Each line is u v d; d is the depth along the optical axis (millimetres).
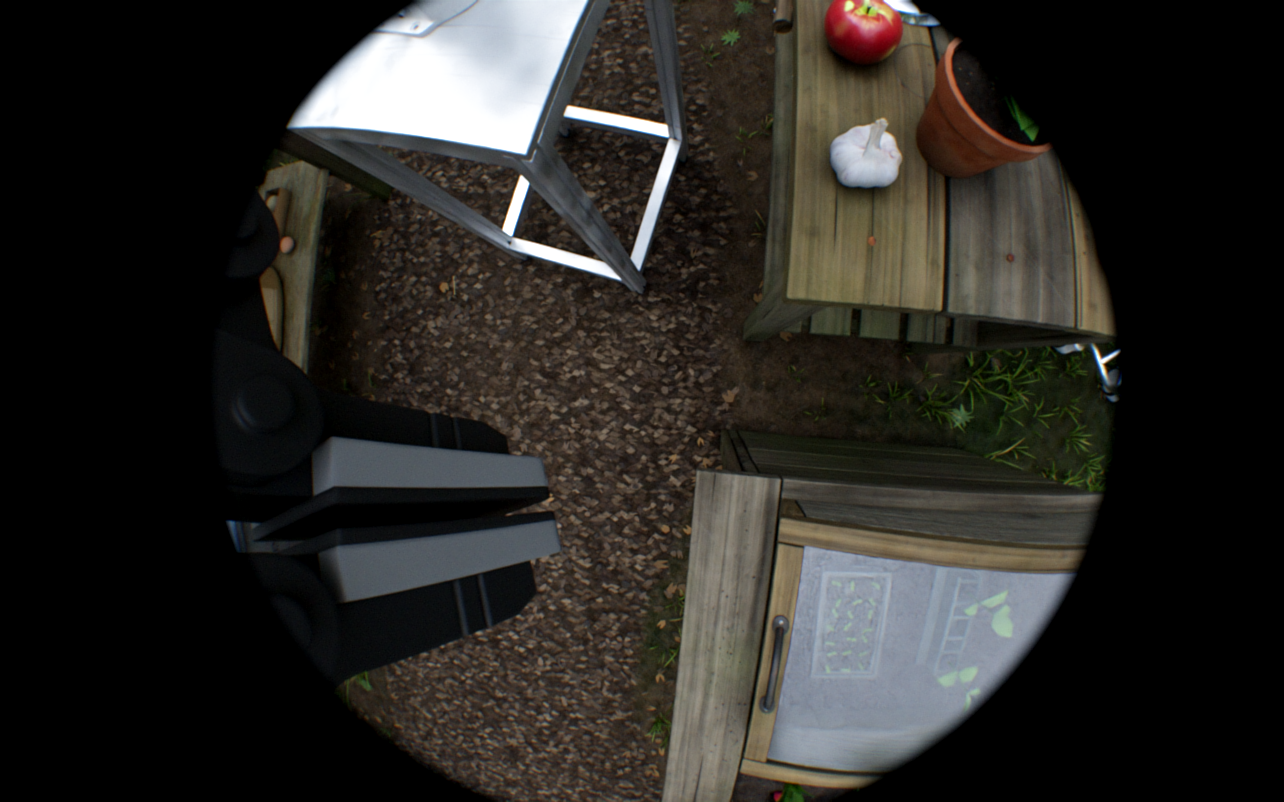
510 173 1276
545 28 409
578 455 1278
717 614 636
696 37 1193
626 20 1217
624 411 1256
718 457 1226
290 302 1084
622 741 1296
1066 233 326
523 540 54
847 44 313
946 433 1145
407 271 1332
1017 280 335
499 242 1084
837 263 354
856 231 351
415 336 1334
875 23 291
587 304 1260
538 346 1283
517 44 413
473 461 52
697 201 1210
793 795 634
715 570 634
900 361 1157
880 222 349
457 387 1320
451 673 1365
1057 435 1099
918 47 336
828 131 351
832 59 348
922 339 839
